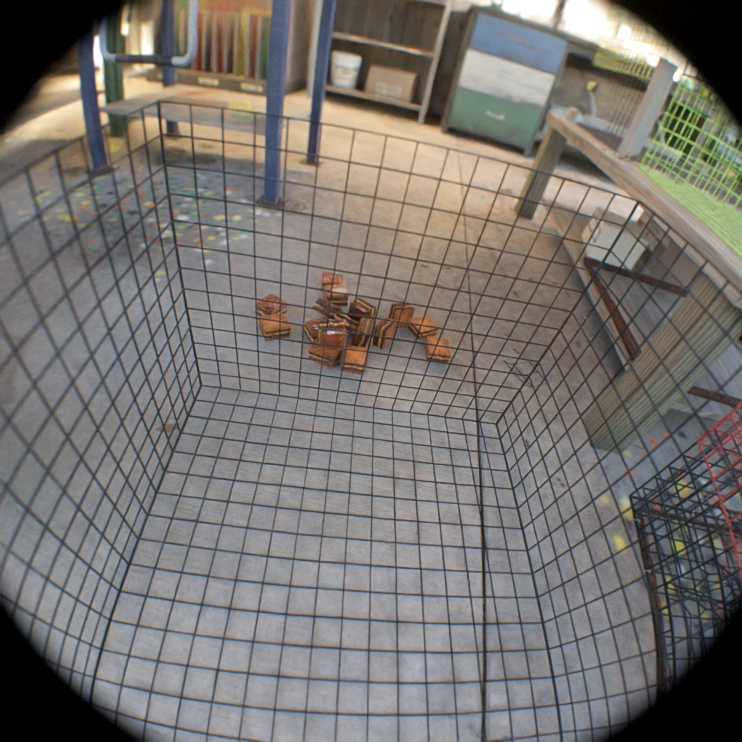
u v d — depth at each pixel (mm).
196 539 537
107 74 1466
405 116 3032
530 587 573
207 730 375
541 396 895
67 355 721
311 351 812
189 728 374
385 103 3338
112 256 979
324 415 740
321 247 1200
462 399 840
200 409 697
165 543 523
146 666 412
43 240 980
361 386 812
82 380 688
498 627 519
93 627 426
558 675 471
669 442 865
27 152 1429
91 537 504
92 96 1158
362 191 1605
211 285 963
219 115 1286
